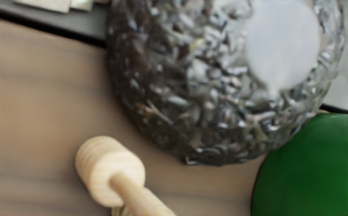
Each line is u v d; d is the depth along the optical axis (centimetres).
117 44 12.1
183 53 11.2
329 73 13.6
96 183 11.8
